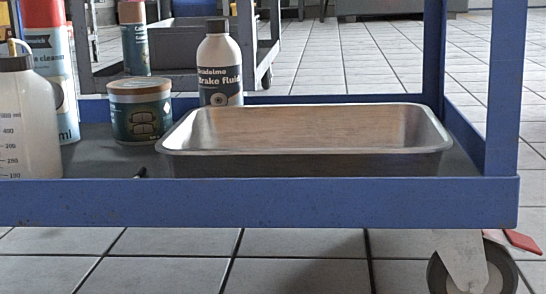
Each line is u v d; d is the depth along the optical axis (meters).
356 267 0.837
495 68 0.589
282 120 0.890
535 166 1.223
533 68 2.362
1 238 0.984
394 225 0.636
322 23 4.816
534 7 5.365
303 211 0.643
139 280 0.826
